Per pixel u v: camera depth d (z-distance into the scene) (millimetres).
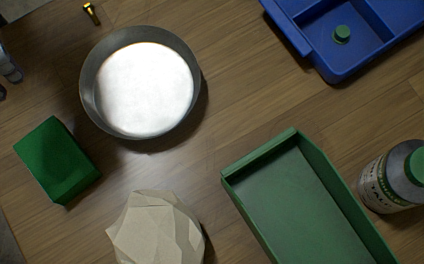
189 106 604
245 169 587
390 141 602
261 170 593
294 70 628
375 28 627
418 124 606
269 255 538
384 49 605
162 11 654
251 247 574
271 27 644
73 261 575
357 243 568
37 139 572
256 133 608
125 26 650
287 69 629
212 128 611
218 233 579
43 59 641
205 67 632
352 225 570
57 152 567
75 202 592
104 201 592
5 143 613
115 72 618
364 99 616
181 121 569
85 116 619
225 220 583
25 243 581
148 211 505
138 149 607
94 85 614
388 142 601
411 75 623
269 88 623
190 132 611
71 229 584
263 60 632
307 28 638
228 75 628
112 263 573
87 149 608
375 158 597
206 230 580
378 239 508
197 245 513
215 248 575
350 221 569
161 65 619
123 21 651
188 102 606
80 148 582
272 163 594
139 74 617
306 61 631
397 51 631
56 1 662
